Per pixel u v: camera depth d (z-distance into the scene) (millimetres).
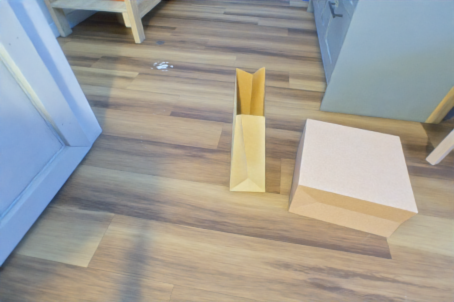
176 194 901
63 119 859
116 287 689
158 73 1472
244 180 882
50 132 841
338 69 1081
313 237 799
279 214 854
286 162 1015
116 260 738
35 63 727
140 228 809
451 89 1065
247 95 877
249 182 891
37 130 791
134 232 799
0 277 700
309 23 2060
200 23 2017
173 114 1212
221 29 1939
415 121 1209
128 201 877
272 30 1943
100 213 843
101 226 811
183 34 1862
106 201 875
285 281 708
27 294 673
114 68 1505
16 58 670
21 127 736
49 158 852
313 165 788
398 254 767
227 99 1304
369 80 1094
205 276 713
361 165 793
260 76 849
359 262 748
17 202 749
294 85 1409
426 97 1109
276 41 1805
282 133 1133
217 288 692
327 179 751
